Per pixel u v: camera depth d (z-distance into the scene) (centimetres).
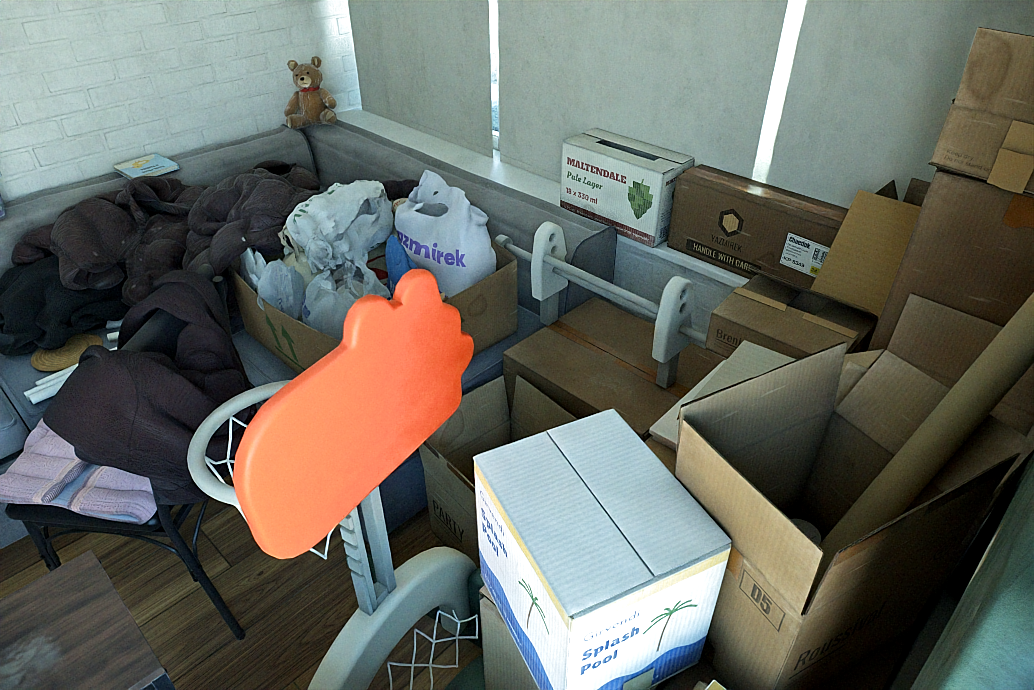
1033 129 94.2
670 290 160.4
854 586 77.7
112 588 106.6
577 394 176.9
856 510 92.2
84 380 116.9
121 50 237.3
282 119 289.7
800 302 158.3
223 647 168.8
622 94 209.8
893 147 163.1
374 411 101.2
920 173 161.4
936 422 87.9
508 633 103.8
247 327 201.2
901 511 90.2
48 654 98.0
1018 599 39.8
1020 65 91.7
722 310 149.7
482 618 108.4
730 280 192.2
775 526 74.3
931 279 113.8
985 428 88.4
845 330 141.2
